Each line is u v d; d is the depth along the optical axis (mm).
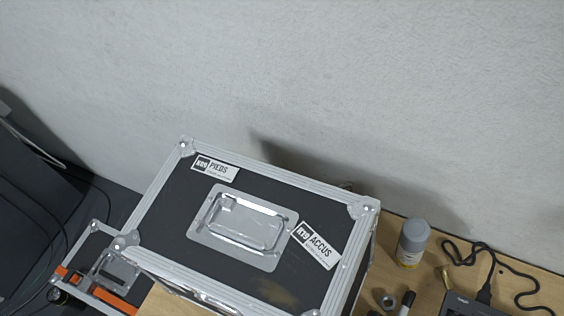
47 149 2209
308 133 900
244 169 791
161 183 799
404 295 901
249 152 1112
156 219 765
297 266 690
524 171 691
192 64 884
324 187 749
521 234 847
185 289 799
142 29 861
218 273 702
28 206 1822
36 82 1423
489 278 883
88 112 1433
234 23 717
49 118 1711
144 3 786
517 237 862
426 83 631
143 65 985
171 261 721
